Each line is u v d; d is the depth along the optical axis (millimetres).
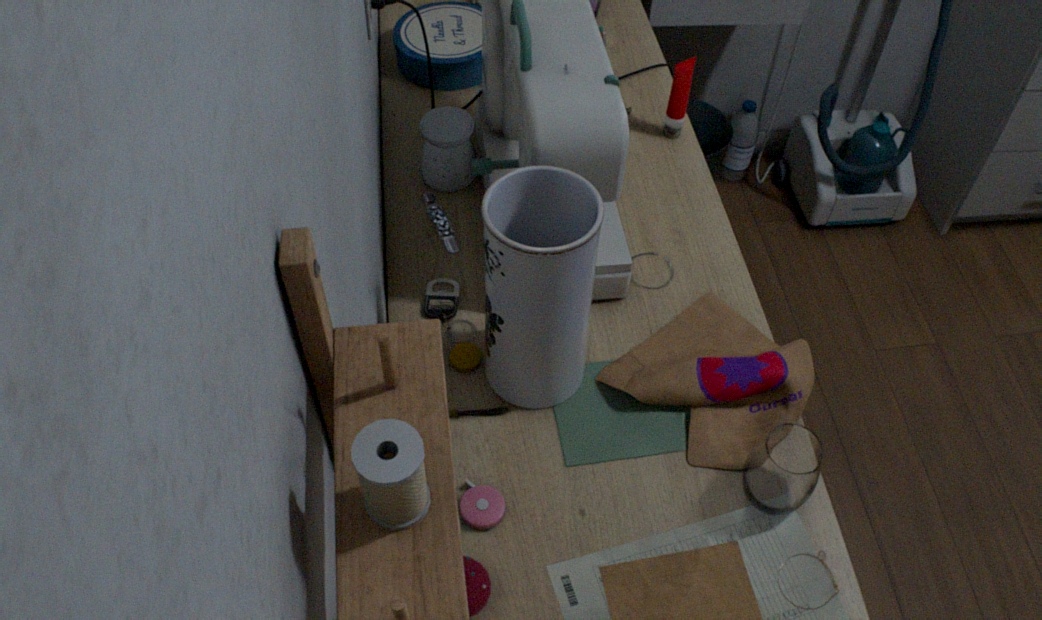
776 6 1787
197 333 213
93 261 146
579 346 982
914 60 2267
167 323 188
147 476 165
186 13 218
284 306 349
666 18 1782
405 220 1226
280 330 335
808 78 2280
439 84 1399
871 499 1805
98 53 152
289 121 397
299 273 335
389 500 316
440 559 329
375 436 314
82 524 130
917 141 2384
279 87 372
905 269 2228
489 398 1047
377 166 1187
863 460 1865
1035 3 1799
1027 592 1668
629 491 975
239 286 267
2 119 113
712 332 1117
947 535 1752
